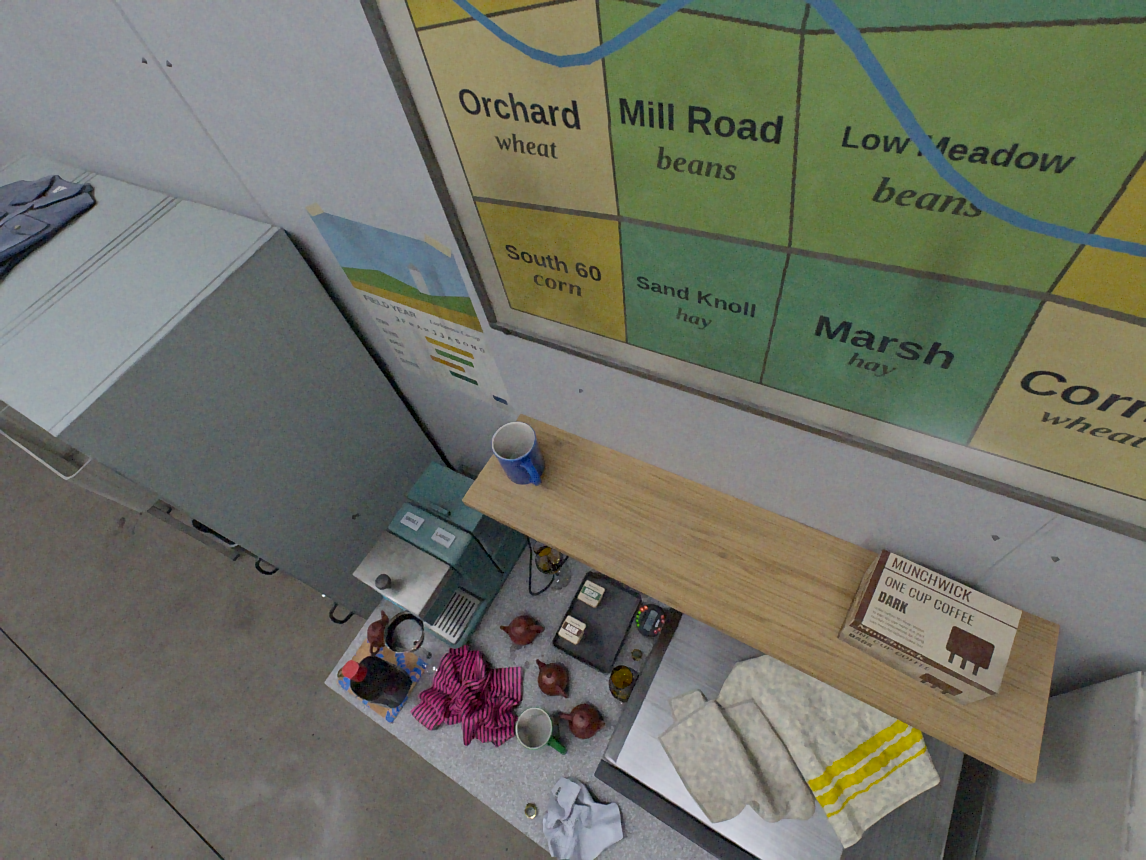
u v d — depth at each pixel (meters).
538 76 0.505
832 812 0.870
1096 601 0.703
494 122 0.571
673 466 0.987
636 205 0.563
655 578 0.911
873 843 0.859
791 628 0.836
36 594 2.860
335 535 1.334
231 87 0.770
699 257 0.574
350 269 1.018
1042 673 0.752
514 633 1.353
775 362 0.638
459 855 1.952
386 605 1.515
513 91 0.531
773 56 0.399
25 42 0.966
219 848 2.098
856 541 0.876
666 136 0.488
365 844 2.020
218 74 0.762
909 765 0.892
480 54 0.517
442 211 0.749
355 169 0.774
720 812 0.901
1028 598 0.768
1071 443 0.526
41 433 2.413
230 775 2.227
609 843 1.143
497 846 1.946
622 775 0.966
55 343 0.901
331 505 1.289
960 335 0.496
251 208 1.027
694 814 0.918
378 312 1.102
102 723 2.436
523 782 1.238
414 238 0.834
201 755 2.289
